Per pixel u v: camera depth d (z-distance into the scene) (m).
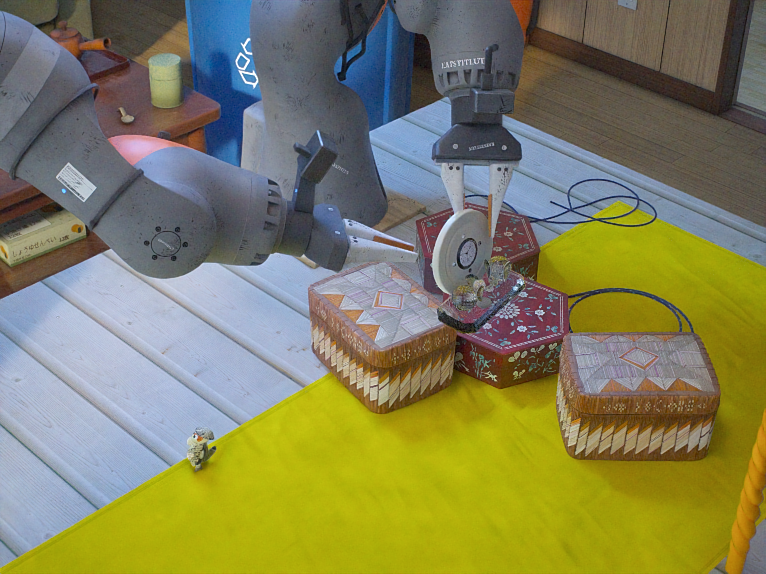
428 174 2.333
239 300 1.991
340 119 2.044
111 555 1.541
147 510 1.606
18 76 1.208
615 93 4.261
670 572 1.535
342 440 1.724
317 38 1.937
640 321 1.964
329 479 1.660
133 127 3.038
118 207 1.248
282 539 1.569
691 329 1.943
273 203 1.350
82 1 4.033
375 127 3.521
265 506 1.616
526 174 2.340
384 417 1.765
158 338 1.906
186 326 1.932
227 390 1.808
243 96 3.406
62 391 1.798
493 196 1.459
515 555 1.555
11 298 1.983
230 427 1.742
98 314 1.953
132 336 1.908
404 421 1.759
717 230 2.192
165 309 1.967
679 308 1.995
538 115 4.114
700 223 2.210
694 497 1.644
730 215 2.235
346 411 1.774
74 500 1.618
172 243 1.275
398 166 2.355
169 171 1.291
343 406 1.783
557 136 3.996
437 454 1.704
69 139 1.231
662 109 4.170
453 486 1.654
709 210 2.247
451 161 1.460
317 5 1.920
